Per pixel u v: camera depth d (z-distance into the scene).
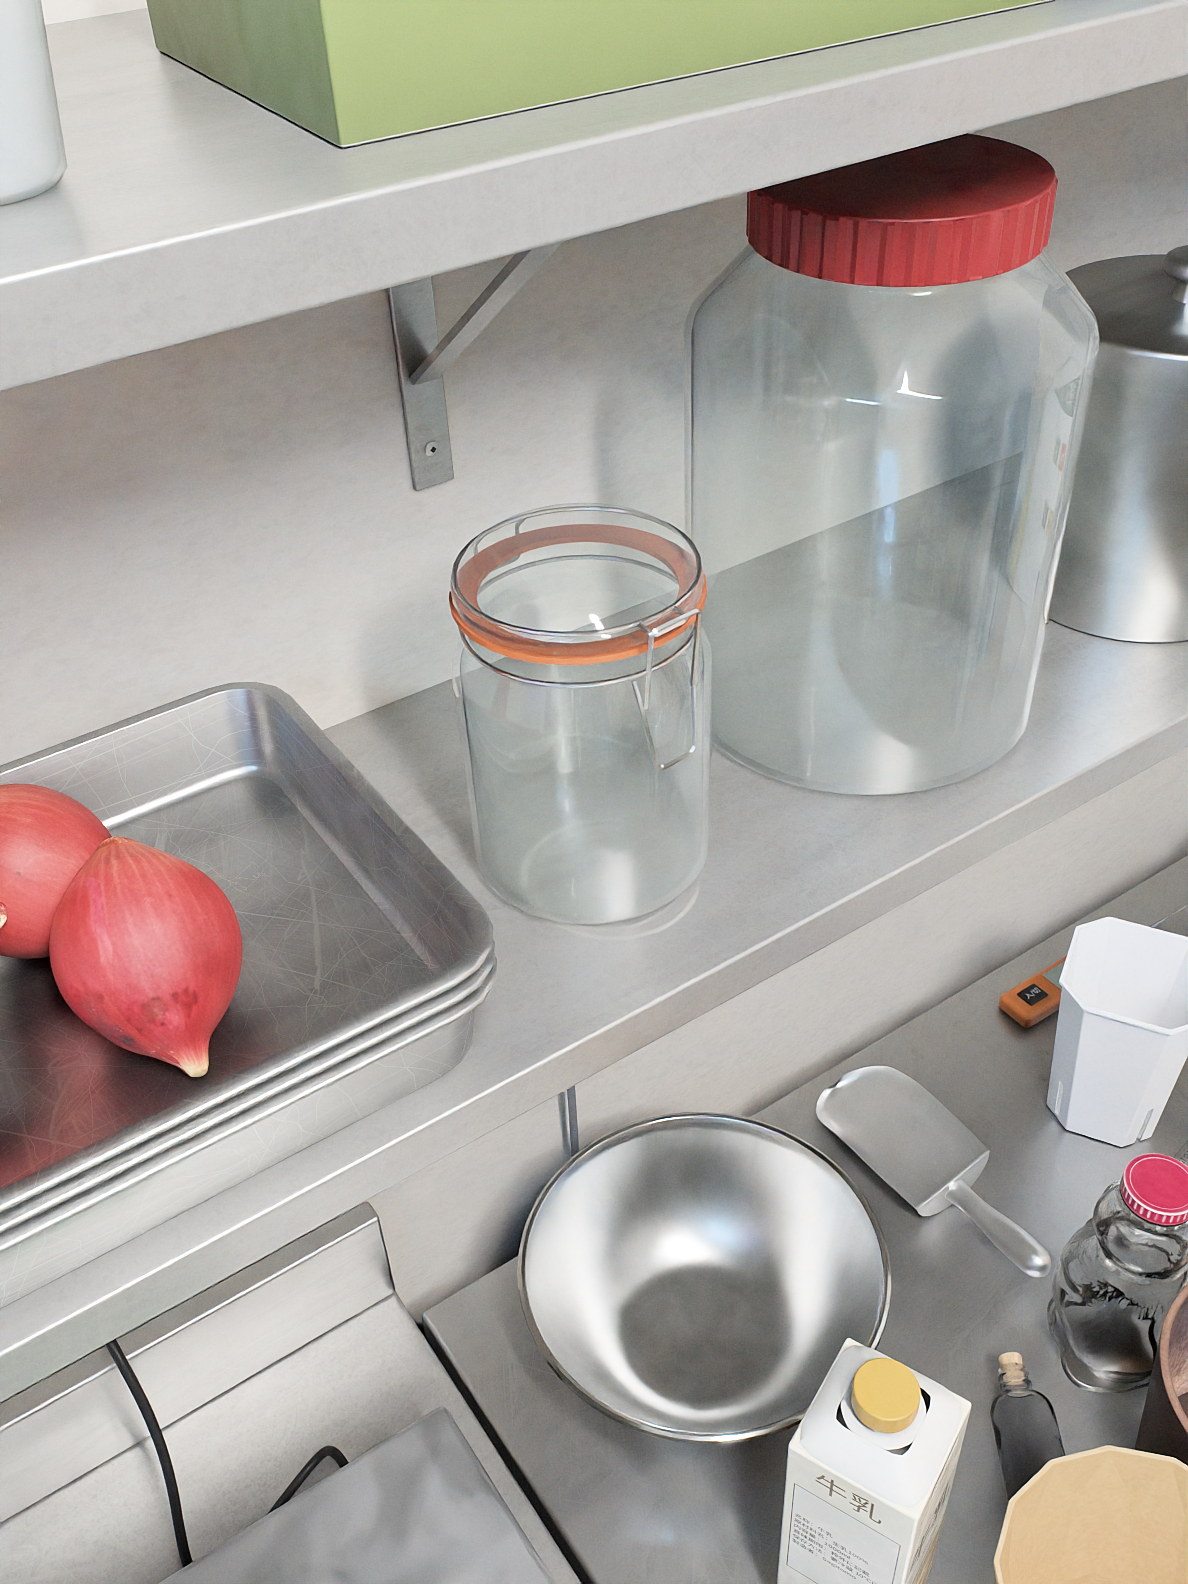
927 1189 1.071
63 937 0.532
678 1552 0.883
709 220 0.734
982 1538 0.881
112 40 0.497
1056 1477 0.795
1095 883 1.374
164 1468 0.807
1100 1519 0.816
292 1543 0.799
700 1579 0.870
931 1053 1.175
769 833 0.679
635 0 0.402
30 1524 0.913
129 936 0.524
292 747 0.672
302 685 0.740
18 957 0.584
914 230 0.552
